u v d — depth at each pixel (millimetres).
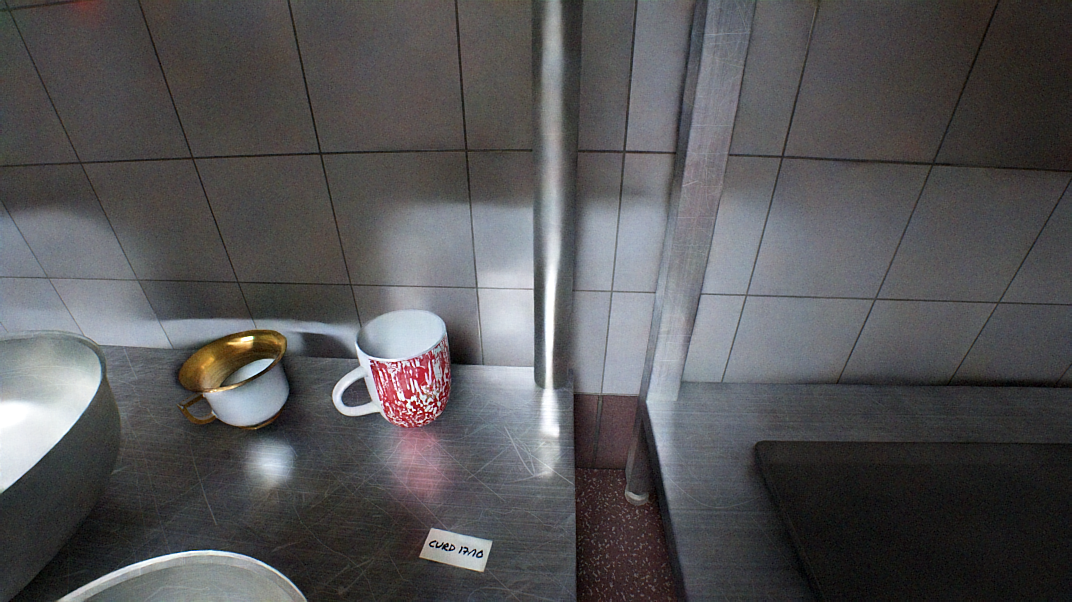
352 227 459
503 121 393
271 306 521
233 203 453
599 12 342
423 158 416
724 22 289
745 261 446
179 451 384
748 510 353
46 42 376
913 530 326
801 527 334
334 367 496
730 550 323
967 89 345
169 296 526
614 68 363
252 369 441
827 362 504
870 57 340
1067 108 343
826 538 325
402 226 454
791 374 517
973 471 371
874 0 319
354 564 298
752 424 438
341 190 438
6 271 526
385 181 430
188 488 349
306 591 281
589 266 463
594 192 421
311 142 414
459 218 445
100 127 417
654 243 444
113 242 490
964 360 489
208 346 409
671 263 388
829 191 401
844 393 473
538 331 431
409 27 357
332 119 401
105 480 293
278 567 294
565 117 323
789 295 462
